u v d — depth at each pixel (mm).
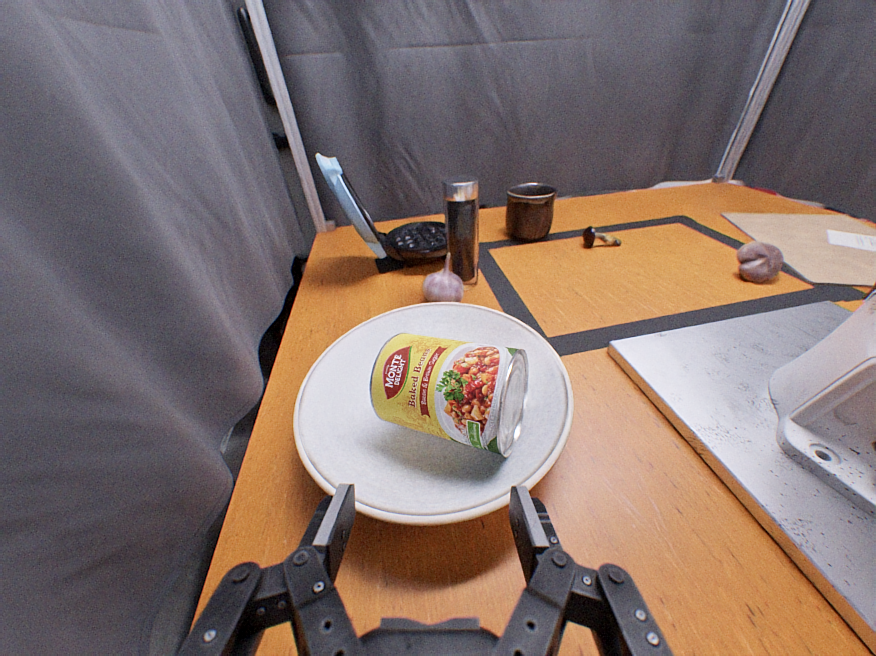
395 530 221
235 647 103
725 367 301
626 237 574
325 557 122
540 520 141
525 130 670
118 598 170
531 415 258
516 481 201
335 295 474
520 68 604
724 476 229
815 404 225
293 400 319
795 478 217
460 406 205
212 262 319
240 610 97
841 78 580
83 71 200
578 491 234
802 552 185
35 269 150
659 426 272
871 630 158
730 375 293
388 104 594
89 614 154
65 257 174
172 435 202
